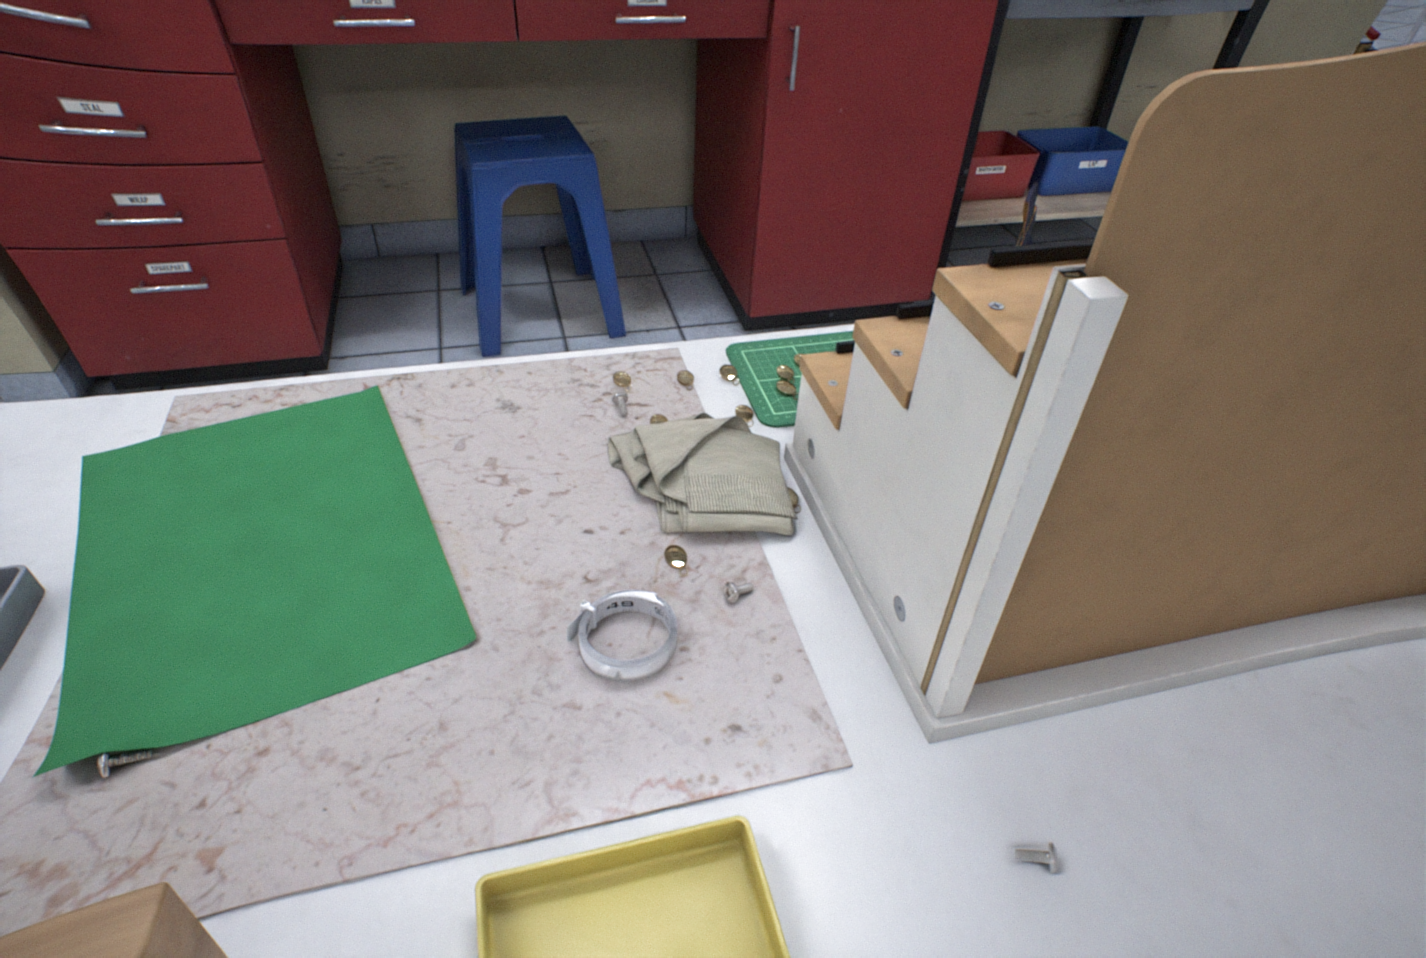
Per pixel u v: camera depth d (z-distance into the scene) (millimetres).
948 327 399
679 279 2417
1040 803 450
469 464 635
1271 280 342
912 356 470
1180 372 362
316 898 395
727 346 789
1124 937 400
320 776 439
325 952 378
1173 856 431
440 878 405
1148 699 505
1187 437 392
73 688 472
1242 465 418
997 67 2550
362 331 2116
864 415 507
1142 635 502
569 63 2234
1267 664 524
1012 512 368
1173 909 411
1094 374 326
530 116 2292
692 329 2209
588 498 612
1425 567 537
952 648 439
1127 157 288
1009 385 357
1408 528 501
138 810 422
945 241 2335
